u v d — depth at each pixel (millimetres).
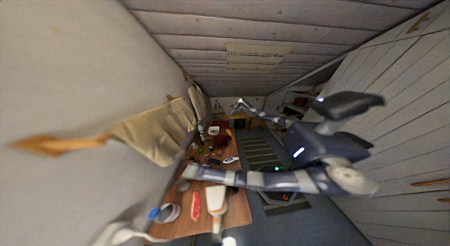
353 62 745
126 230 288
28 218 177
